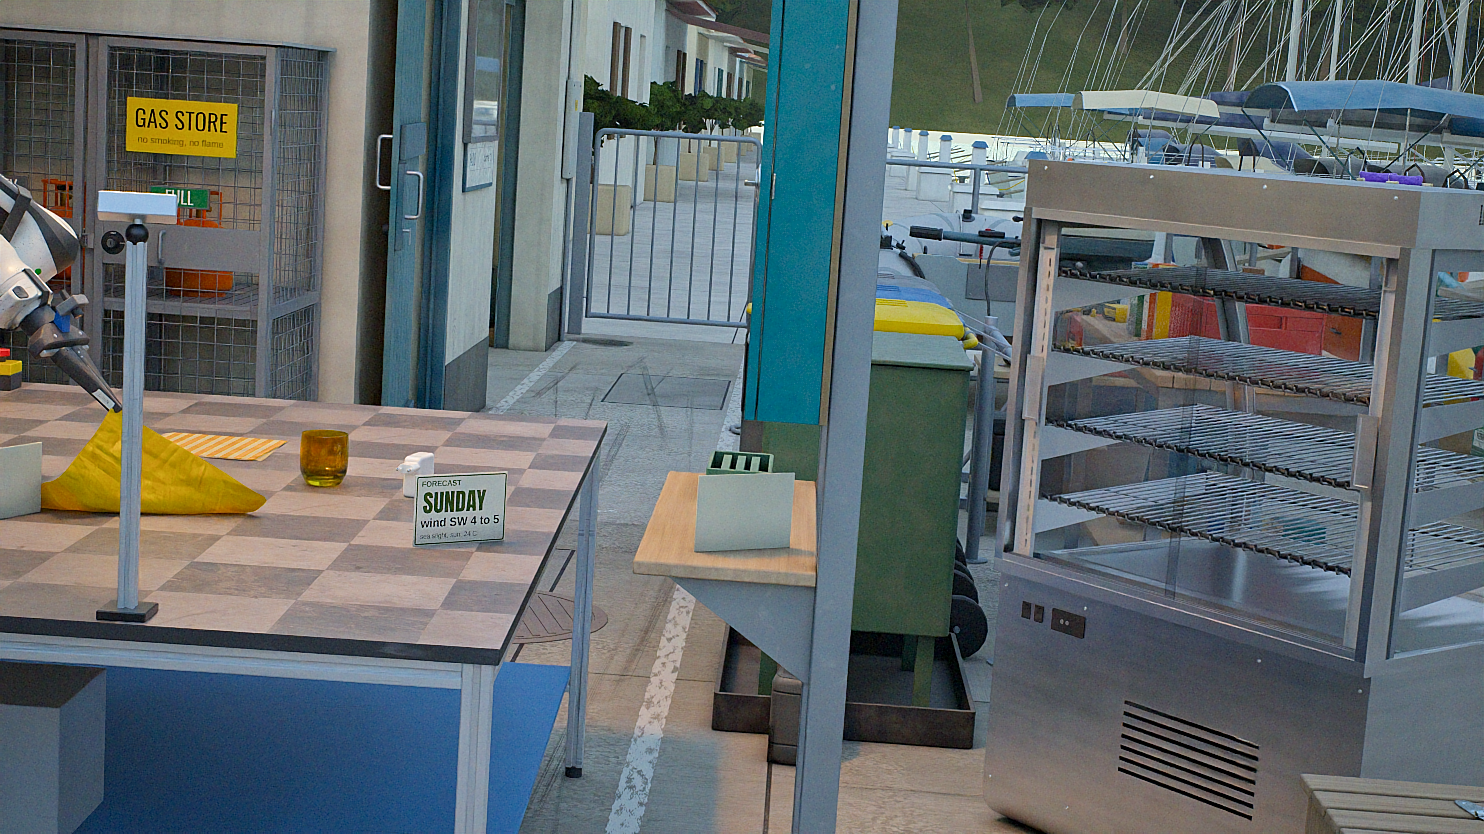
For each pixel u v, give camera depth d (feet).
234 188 22.122
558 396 33.605
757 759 15.585
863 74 8.959
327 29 21.959
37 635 8.552
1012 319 33.054
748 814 14.361
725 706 16.190
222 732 12.872
